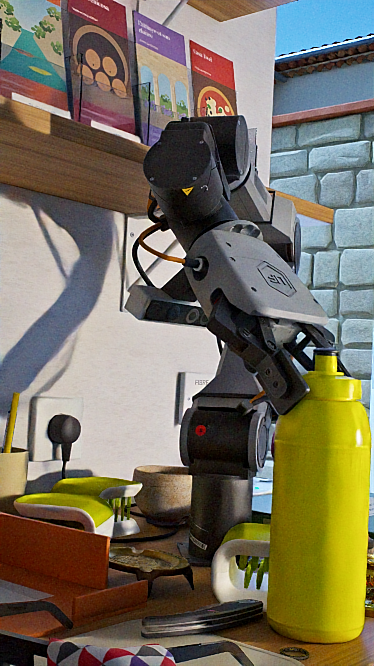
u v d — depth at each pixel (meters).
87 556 0.736
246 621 0.659
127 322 1.211
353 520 0.627
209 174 0.698
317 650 0.608
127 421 1.213
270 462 3.106
